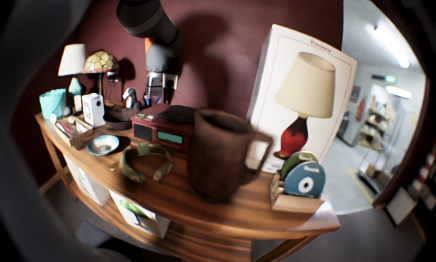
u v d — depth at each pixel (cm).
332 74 27.0
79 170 46.2
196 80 66.0
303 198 24.9
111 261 11.5
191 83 66.9
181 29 57.1
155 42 42.2
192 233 62.7
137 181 27.5
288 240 32.7
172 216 23.4
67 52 36.2
